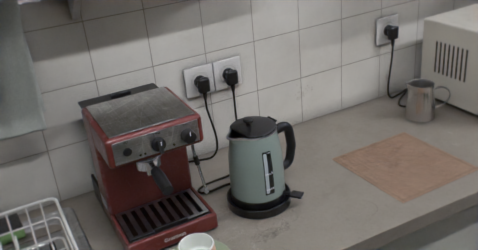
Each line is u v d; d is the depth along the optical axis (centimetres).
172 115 116.4
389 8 173.3
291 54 162.3
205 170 152.1
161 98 125.3
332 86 173.8
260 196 128.2
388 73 182.9
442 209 128.7
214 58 150.9
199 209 132.7
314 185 140.5
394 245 129.5
